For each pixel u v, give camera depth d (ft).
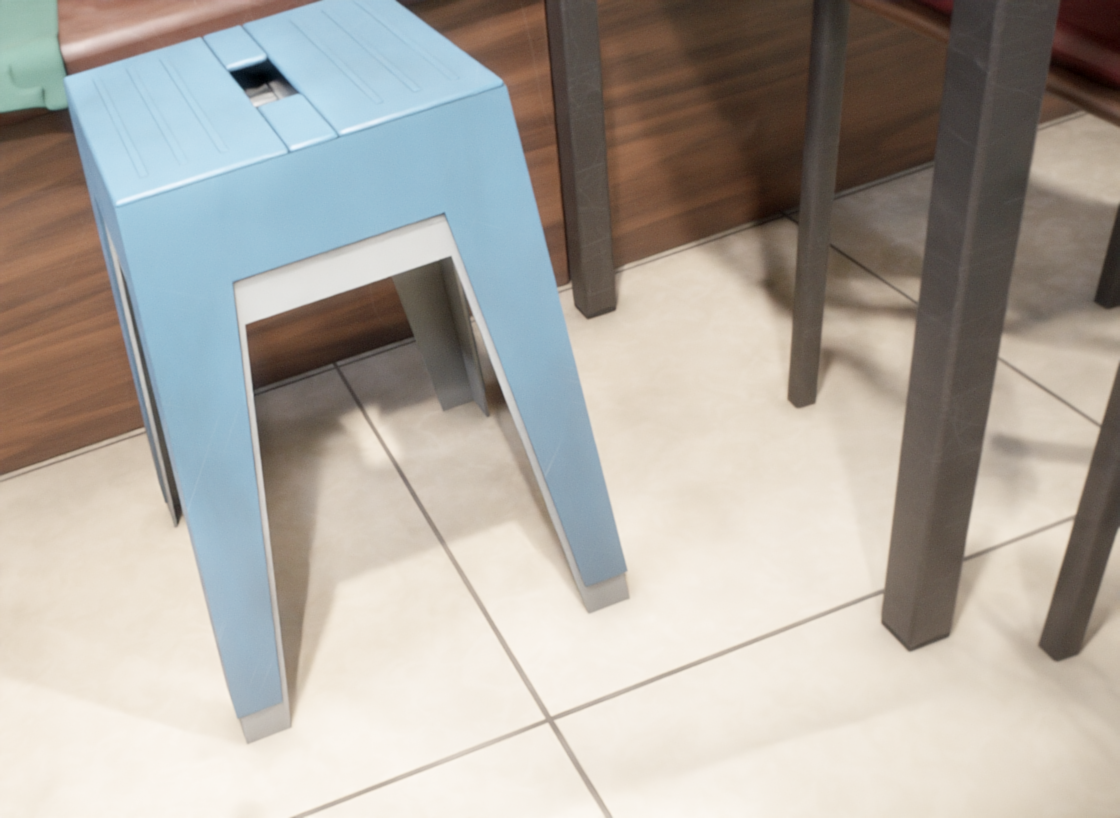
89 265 4.251
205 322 2.733
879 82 4.828
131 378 4.555
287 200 2.651
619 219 4.819
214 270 2.680
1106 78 2.366
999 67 2.219
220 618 3.142
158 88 3.022
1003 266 2.507
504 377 3.050
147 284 2.651
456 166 2.727
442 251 2.831
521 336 2.993
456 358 4.280
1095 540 2.823
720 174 4.845
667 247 4.969
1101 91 2.376
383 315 4.737
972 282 2.507
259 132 2.689
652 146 4.676
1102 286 4.150
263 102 3.139
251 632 3.193
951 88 2.335
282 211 2.660
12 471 4.629
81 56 3.756
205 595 3.190
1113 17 2.436
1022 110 2.291
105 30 3.765
